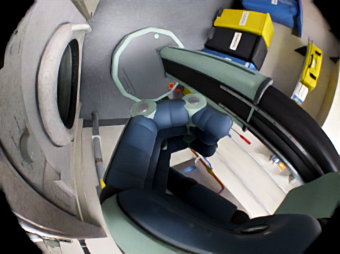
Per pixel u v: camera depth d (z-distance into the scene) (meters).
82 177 0.431
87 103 0.736
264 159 0.827
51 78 0.125
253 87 0.239
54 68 0.126
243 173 0.930
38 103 0.112
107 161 0.614
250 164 0.945
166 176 0.063
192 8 0.643
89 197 0.384
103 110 0.861
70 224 0.075
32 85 0.083
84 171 0.484
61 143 0.221
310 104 0.438
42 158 0.116
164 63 0.621
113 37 0.557
